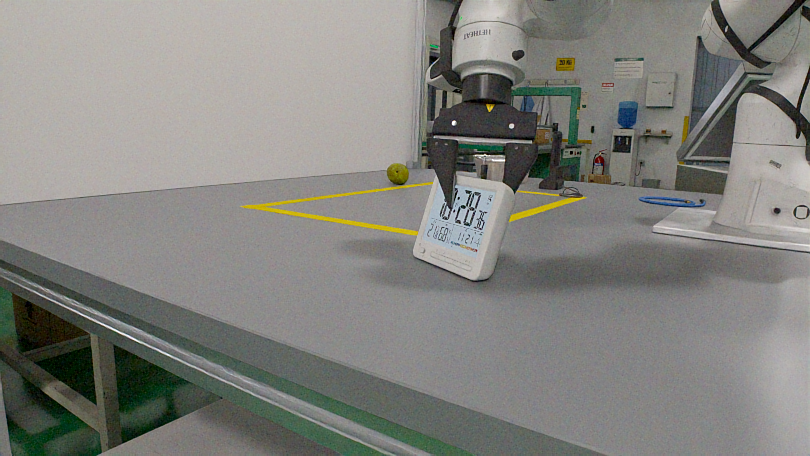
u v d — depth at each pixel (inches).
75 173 42.59
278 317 18.14
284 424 17.24
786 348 16.54
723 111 97.44
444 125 25.00
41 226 31.46
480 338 16.89
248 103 55.77
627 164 309.89
